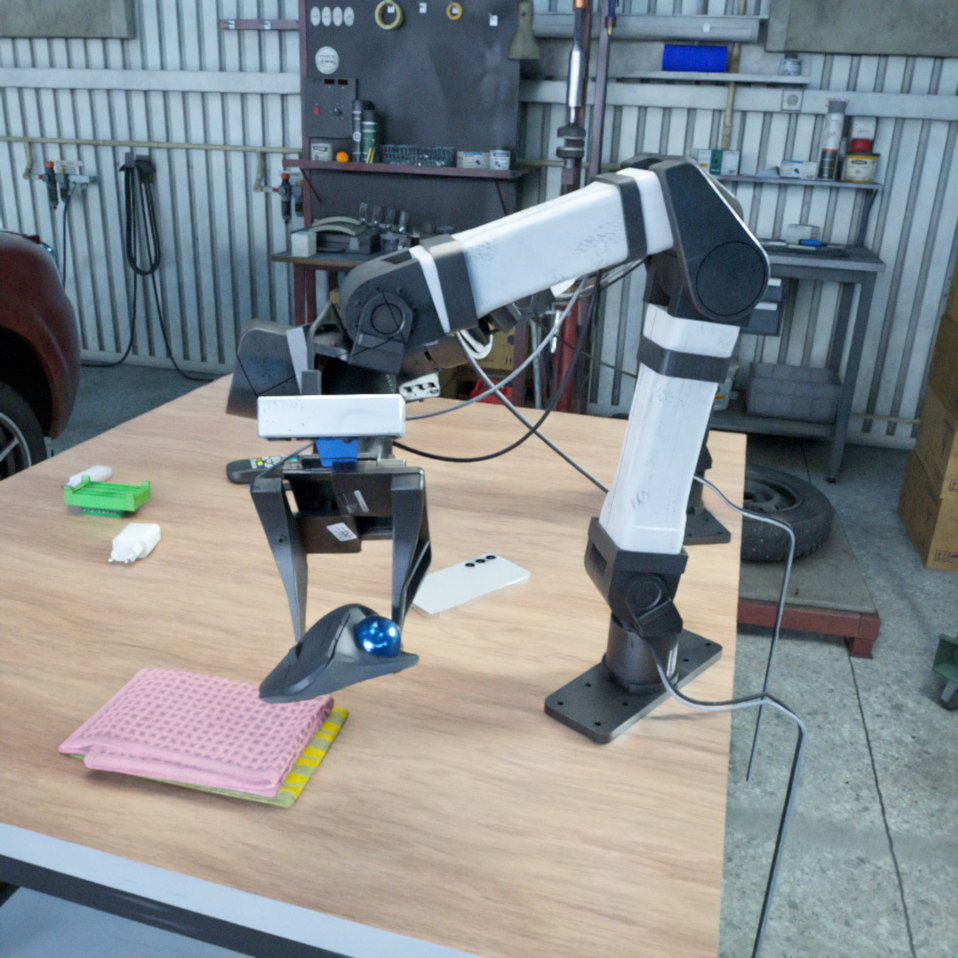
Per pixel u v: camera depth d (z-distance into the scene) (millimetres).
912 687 2265
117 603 942
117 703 766
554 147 3891
